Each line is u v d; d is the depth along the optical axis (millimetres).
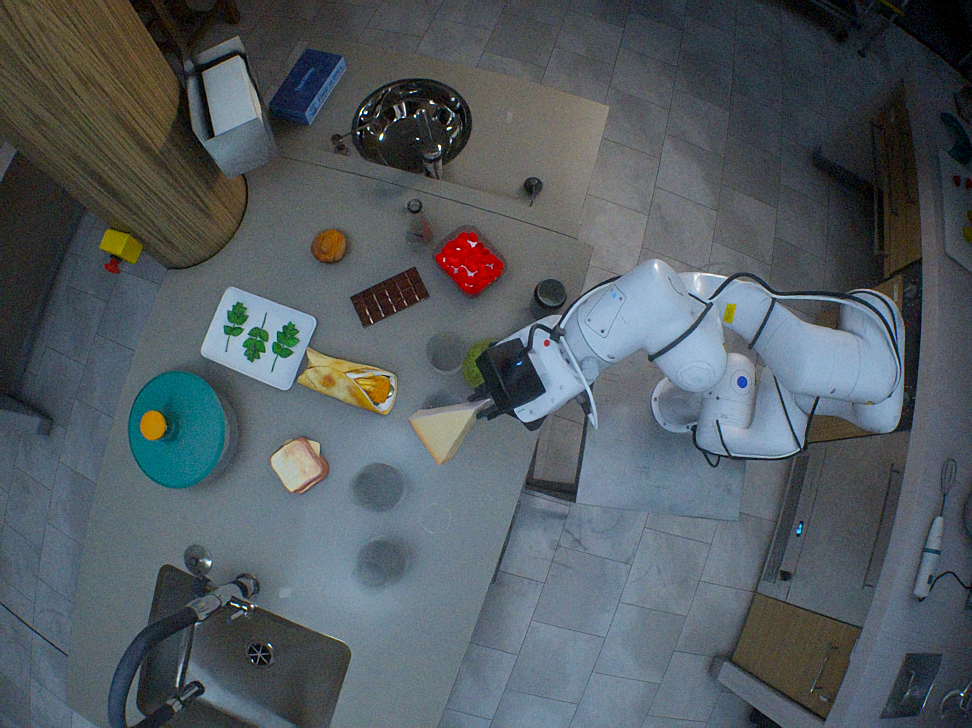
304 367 1206
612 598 1985
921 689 1045
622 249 2229
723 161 2328
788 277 2235
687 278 619
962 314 1263
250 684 1248
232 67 987
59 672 1815
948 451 1184
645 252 2230
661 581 1998
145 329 1212
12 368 1958
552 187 1404
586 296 614
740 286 622
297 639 1279
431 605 1123
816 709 1213
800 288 2228
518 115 1442
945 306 1264
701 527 2038
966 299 1273
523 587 1988
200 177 1024
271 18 2431
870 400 577
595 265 2213
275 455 1127
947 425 1198
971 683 1041
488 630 1955
